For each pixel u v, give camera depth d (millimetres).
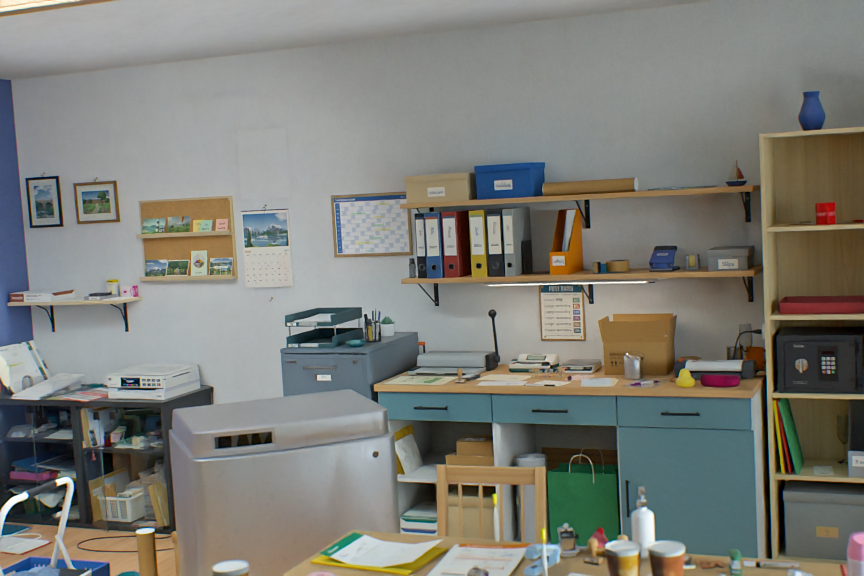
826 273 5299
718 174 5466
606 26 5598
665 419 5058
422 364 5866
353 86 6148
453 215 5686
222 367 6647
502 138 5859
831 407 5351
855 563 2676
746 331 5276
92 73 6785
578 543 5373
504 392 5318
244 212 6458
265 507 4129
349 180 6213
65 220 6970
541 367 5622
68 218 6960
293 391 5748
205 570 4114
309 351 5687
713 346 5558
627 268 5473
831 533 5099
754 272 5161
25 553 6106
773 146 5310
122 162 6768
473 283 6000
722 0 5379
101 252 6892
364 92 6127
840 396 4999
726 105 5420
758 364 5379
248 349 6567
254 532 4126
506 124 5843
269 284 6444
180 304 6713
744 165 5417
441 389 5439
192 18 5036
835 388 5026
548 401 5257
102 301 6635
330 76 6193
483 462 5522
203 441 4099
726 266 5240
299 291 6401
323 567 3276
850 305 4977
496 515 3412
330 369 5655
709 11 5406
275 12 5001
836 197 5249
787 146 5307
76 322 7017
